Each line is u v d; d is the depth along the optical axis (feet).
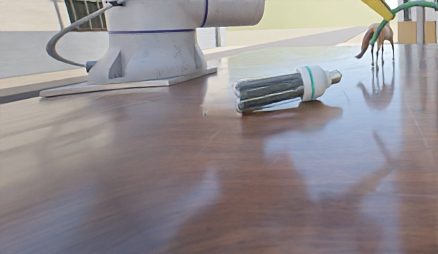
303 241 0.485
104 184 0.763
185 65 1.999
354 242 0.479
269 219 0.542
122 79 1.812
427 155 0.801
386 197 0.609
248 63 2.885
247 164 0.768
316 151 0.849
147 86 1.839
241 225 0.532
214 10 2.242
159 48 1.911
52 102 1.702
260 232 0.511
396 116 1.141
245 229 0.522
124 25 1.862
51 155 1.009
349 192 0.632
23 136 1.239
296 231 0.509
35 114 1.514
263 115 1.202
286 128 1.045
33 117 1.469
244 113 1.233
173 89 1.727
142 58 1.851
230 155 0.822
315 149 0.862
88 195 0.739
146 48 1.879
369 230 0.507
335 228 0.514
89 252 0.580
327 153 0.834
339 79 1.486
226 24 2.441
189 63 2.032
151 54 1.878
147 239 0.557
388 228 0.510
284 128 1.045
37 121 1.397
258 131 1.018
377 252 0.457
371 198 0.607
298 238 0.492
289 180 0.686
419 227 0.510
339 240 0.484
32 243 0.655
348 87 1.675
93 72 1.849
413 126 1.028
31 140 1.179
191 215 0.579
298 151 0.851
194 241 0.521
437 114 1.150
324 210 0.568
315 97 1.389
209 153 0.835
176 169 0.755
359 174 0.711
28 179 0.896
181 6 2.030
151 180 0.726
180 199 0.632
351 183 0.670
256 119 1.151
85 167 0.874
